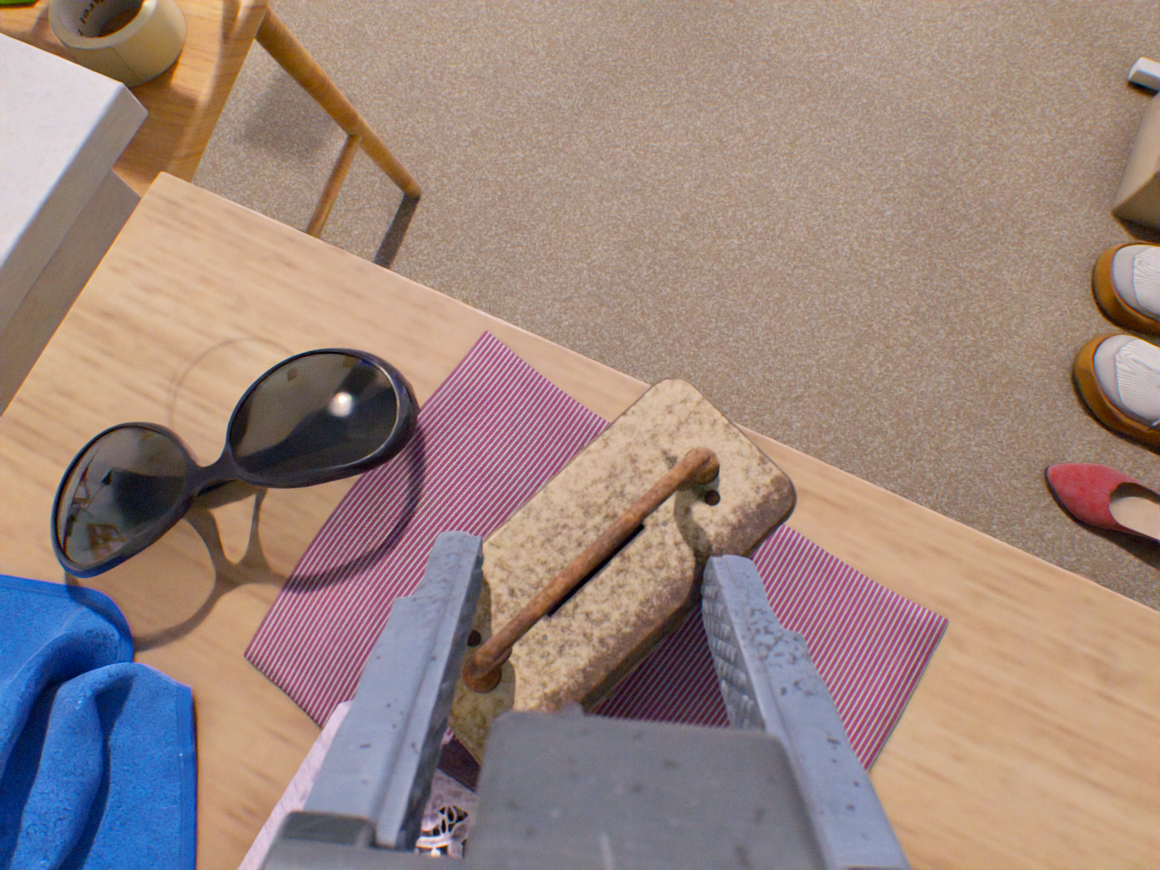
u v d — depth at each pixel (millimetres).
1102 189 1098
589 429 295
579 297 1105
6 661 284
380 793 111
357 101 1204
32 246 340
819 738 131
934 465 1020
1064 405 1029
